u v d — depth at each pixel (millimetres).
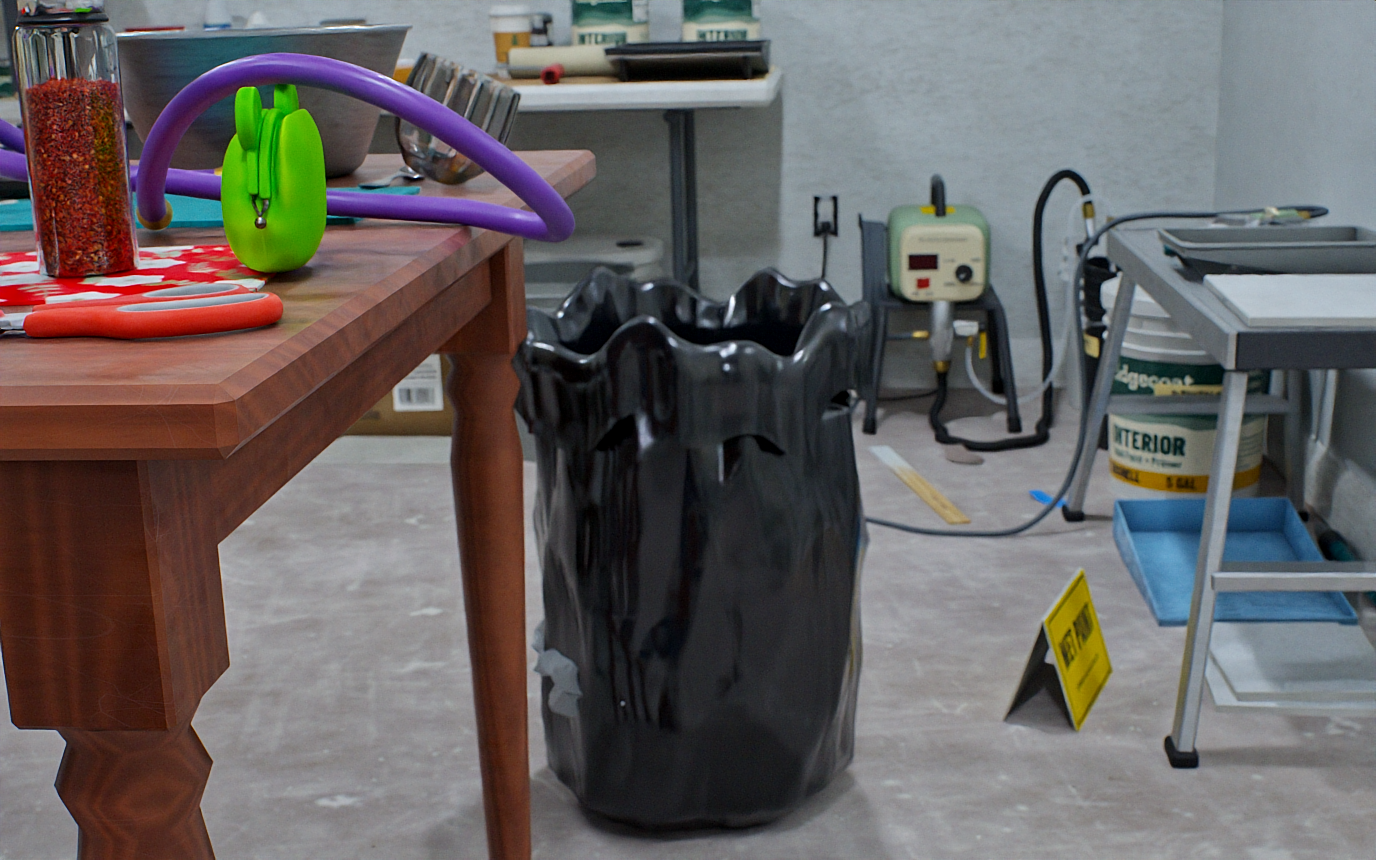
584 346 1978
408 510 3129
